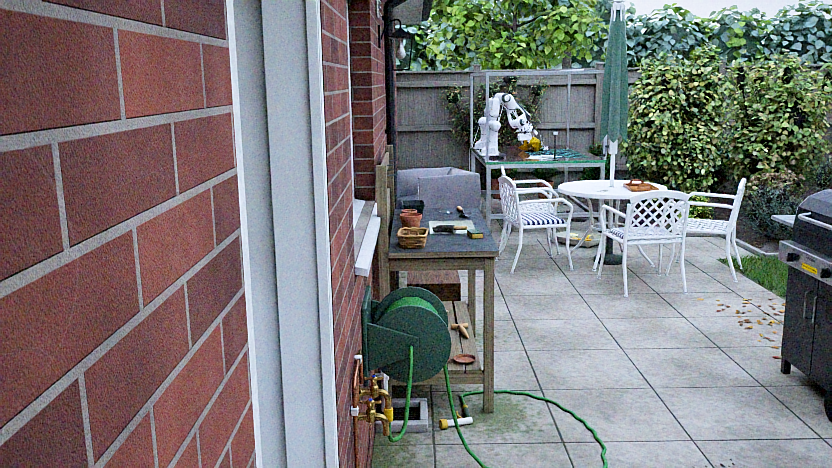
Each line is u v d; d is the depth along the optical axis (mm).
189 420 712
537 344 4800
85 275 494
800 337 4033
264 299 1917
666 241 5824
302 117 1798
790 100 8536
